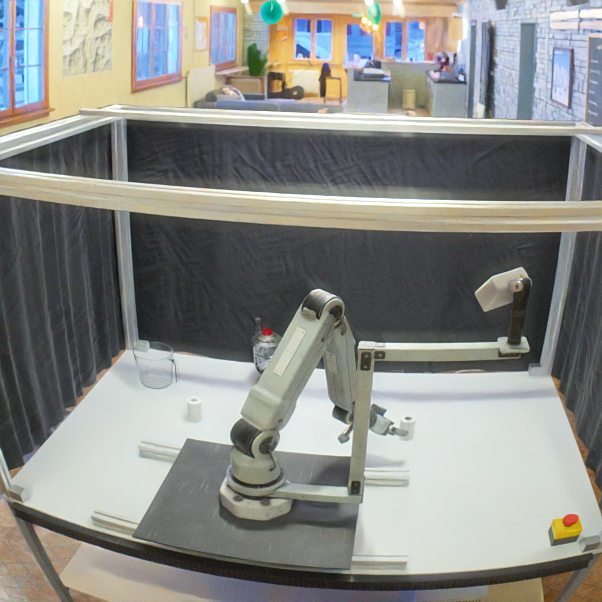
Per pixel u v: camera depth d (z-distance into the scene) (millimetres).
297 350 1329
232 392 1934
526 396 1860
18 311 1471
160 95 10016
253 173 2109
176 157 2141
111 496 1292
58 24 6605
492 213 975
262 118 1800
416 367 2105
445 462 1527
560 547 1051
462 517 1258
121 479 1379
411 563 1088
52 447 1465
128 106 2098
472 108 12668
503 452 1546
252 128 2098
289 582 1052
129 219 2157
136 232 2176
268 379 1321
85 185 1052
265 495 1233
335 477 1415
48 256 1681
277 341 1978
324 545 1126
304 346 1325
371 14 13620
